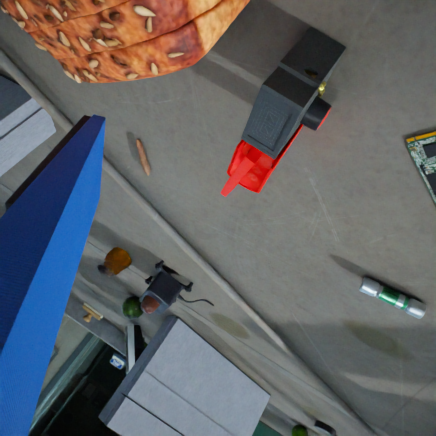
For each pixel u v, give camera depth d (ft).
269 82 0.498
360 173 0.745
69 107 1.163
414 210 0.742
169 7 0.419
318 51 0.544
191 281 1.814
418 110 0.584
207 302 1.898
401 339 1.161
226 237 1.266
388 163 0.691
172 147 1.029
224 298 1.747
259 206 1.022
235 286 1.560
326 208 0.881
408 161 0.664
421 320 1.023
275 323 1.641
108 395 26.128
